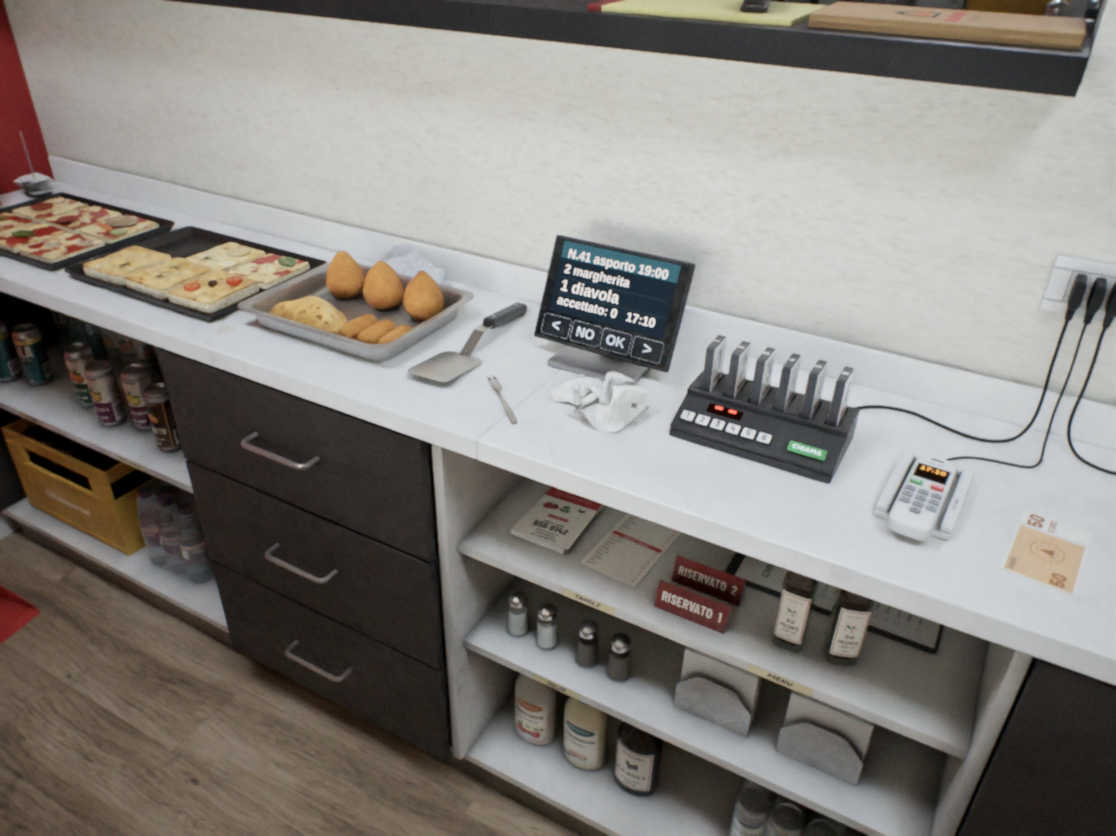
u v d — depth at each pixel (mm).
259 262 1681
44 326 2233
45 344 2249
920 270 1248
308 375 1333
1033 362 1227
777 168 1284
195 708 1883
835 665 1189
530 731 1659
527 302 1584
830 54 1086
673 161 1360
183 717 1862
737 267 1388
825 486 1108
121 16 1831
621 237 1469
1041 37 1015
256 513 1573
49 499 2211
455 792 1720
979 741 1024
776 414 1167
